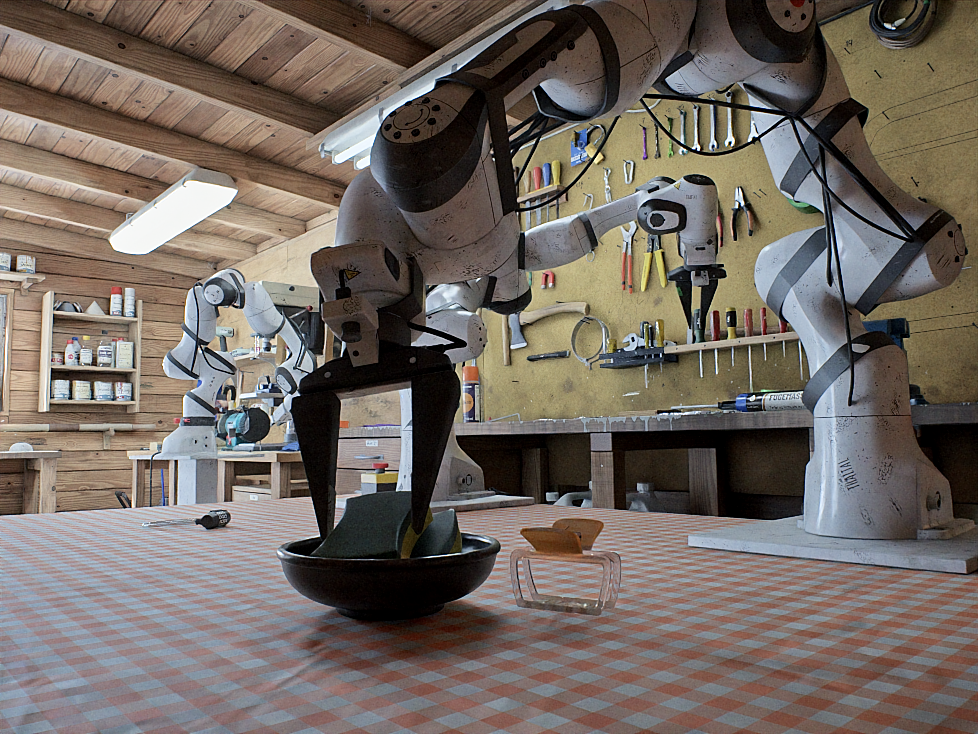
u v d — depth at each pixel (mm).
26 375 4614
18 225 4546
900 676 414
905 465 861
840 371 895
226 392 4719
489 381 2942
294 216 4304
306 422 634
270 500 1754
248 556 900
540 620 566
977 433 1684
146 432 5066
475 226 672
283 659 472
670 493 2427
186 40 2540
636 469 2396
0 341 4622
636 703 385
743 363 2136
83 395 4640
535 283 2779
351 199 731
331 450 620
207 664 462
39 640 517
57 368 4584
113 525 1248
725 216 2201
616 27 728
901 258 847
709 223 1692
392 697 400
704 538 909
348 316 599
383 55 2385
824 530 890
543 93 803
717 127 2235
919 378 1784
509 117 2749
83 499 4773
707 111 2263
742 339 2064
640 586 688
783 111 848
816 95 837
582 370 2587
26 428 4507
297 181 3627
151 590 695
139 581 741
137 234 3875
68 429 4661
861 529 858
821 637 500
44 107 2911
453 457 1537
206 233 4658
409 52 2456
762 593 645
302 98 2921
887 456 867
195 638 523
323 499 595
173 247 5013
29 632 539
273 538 1066
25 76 2809
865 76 1911
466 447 2457
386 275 639
